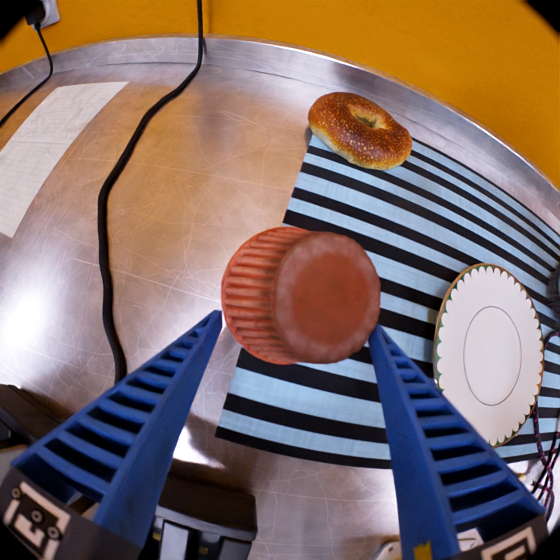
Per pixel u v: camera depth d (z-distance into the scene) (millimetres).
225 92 245
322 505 141
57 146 202
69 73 252
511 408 158
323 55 226
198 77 251
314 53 226
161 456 65
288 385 162
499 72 166
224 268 184
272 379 162
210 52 243
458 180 242
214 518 96
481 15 115
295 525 134
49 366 144
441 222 219
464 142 262
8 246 164
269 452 151
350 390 166
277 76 264
